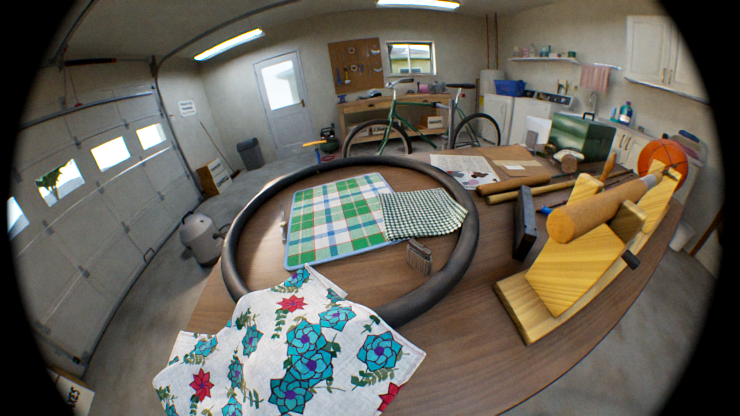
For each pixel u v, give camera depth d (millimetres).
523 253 248
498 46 2585
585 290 115
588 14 734
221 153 2968
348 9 2218
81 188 601
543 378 113
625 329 369
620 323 412
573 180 401
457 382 145
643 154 277
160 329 763
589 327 130
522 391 113
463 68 2999
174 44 1356
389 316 202
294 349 166
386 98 2701
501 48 2539
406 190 497
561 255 152
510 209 372
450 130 1293
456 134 1577
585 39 981
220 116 2937
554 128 600
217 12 1229
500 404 111
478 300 224
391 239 346
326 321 202
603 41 763
